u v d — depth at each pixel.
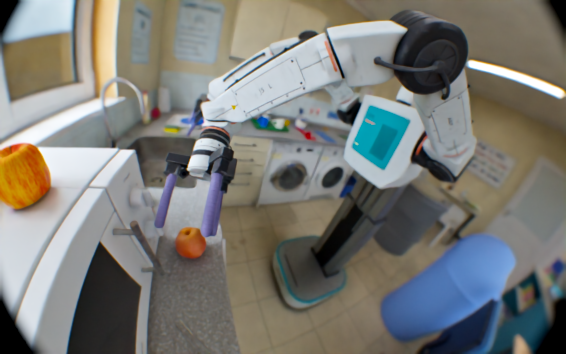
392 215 1.568
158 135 0.810
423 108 0.219
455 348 0.264
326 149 1.692
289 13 1.036
